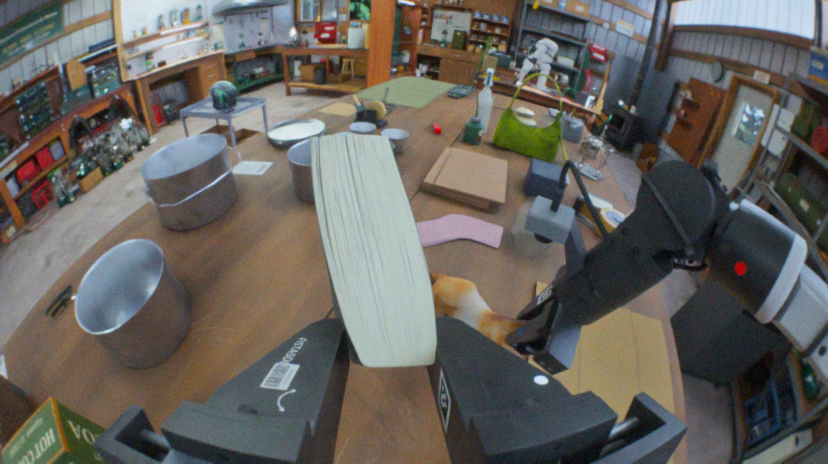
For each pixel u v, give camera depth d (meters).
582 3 3.216
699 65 2.284
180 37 3.220
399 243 0.117
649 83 3.673
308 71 4.327
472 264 0.557
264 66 5.643
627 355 0.389
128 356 0.267
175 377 0.306
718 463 0.539
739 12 1.061
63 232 1.458
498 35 4.553
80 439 0.087
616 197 0.859
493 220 0.676
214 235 0.550
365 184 0.127
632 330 0.430
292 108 3.915
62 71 1.548
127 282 0.370
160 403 0.267
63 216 1.617
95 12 1.605
